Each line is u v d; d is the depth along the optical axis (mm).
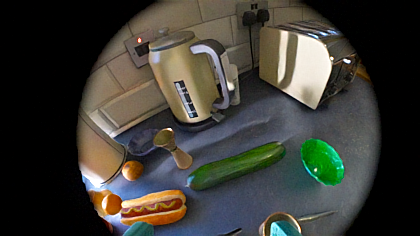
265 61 455
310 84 352
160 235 247
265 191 277
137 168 333
